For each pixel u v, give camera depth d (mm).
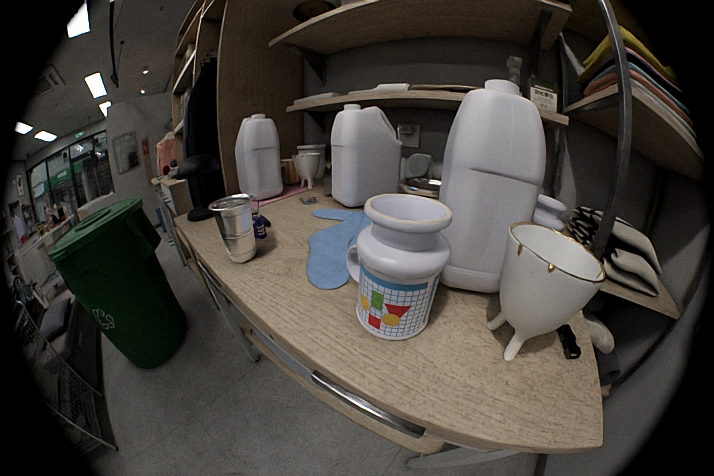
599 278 81
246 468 357
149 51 1034
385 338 186
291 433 556
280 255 323
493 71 413
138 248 601
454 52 448
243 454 413
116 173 1457
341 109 749
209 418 512
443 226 138
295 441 525
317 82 771
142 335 567
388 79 616
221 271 274
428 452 351
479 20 278
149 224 698
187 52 707
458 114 201
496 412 102
